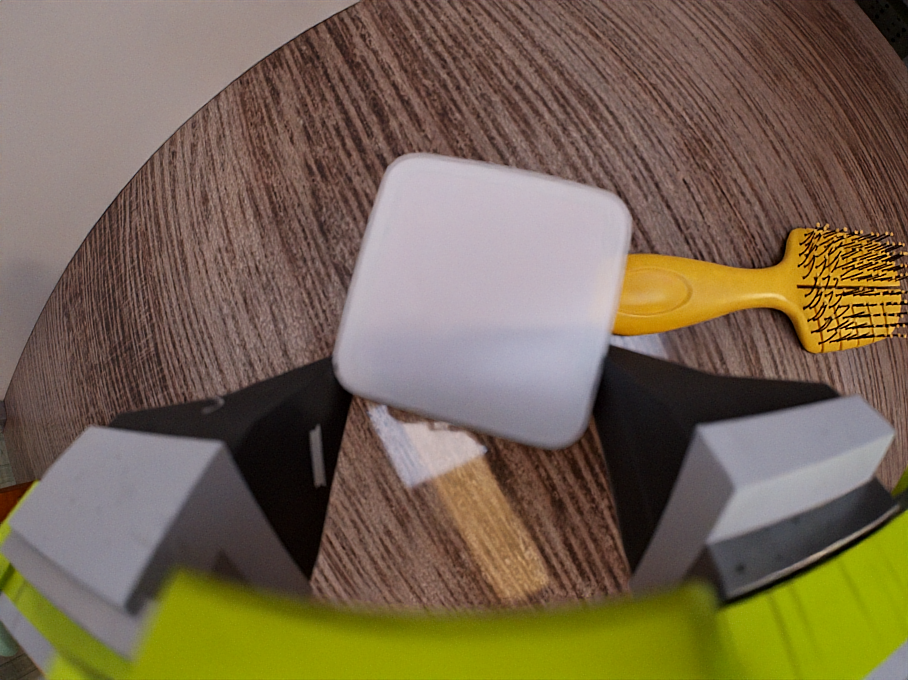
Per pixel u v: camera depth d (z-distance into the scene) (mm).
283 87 186
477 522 165
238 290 184
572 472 160
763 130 147
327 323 176
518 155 166
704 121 153
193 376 188
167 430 51
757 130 148
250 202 185
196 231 190
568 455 160
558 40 164
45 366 224
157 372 193
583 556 158
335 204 177
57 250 194
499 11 169
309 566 63
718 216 152
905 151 123
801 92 141
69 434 214
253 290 183
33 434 232
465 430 166
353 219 176
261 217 183
